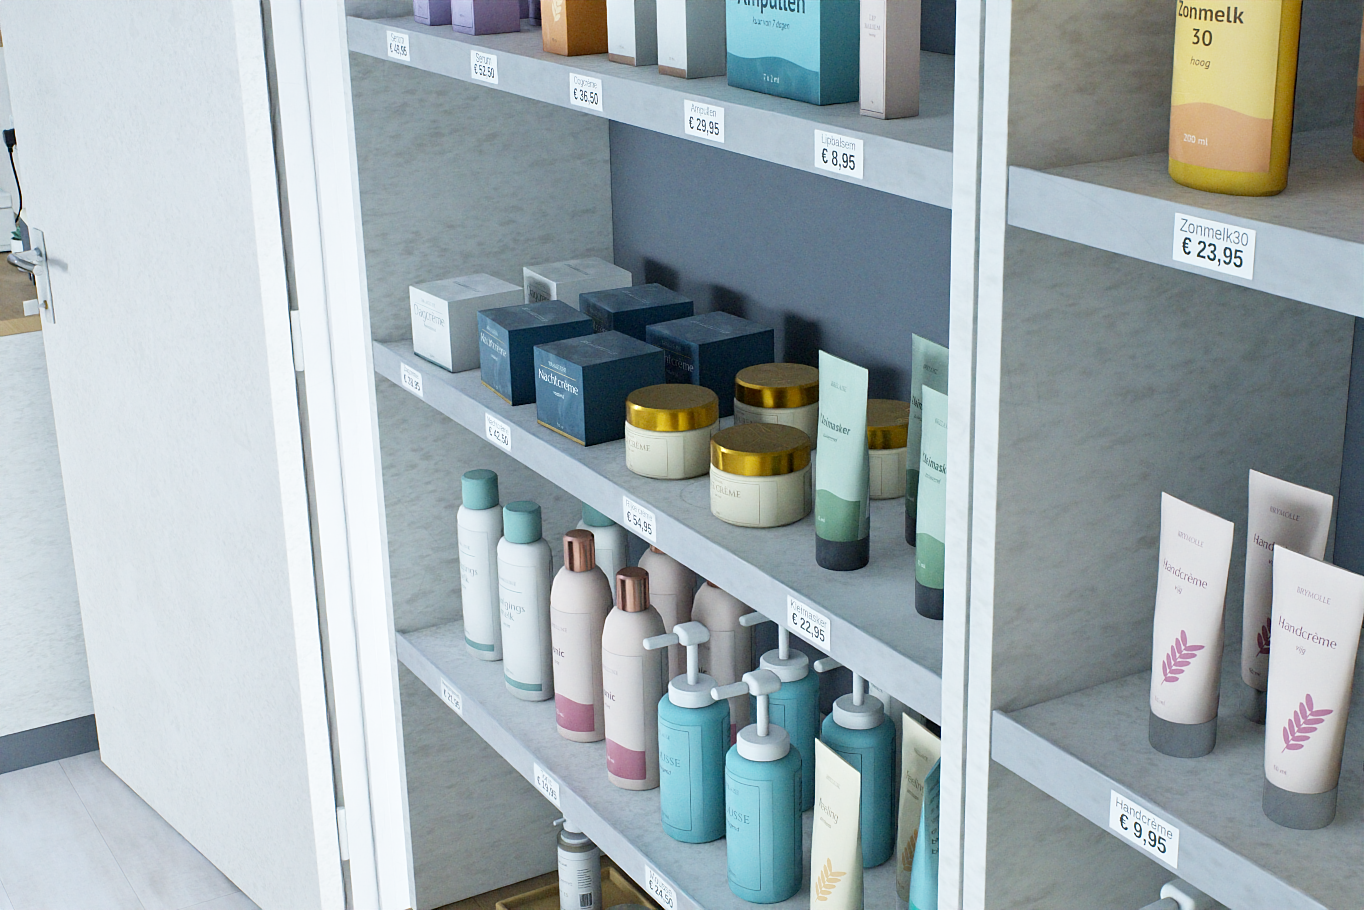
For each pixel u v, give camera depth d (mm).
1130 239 831
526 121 1714
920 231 1372
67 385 3474
